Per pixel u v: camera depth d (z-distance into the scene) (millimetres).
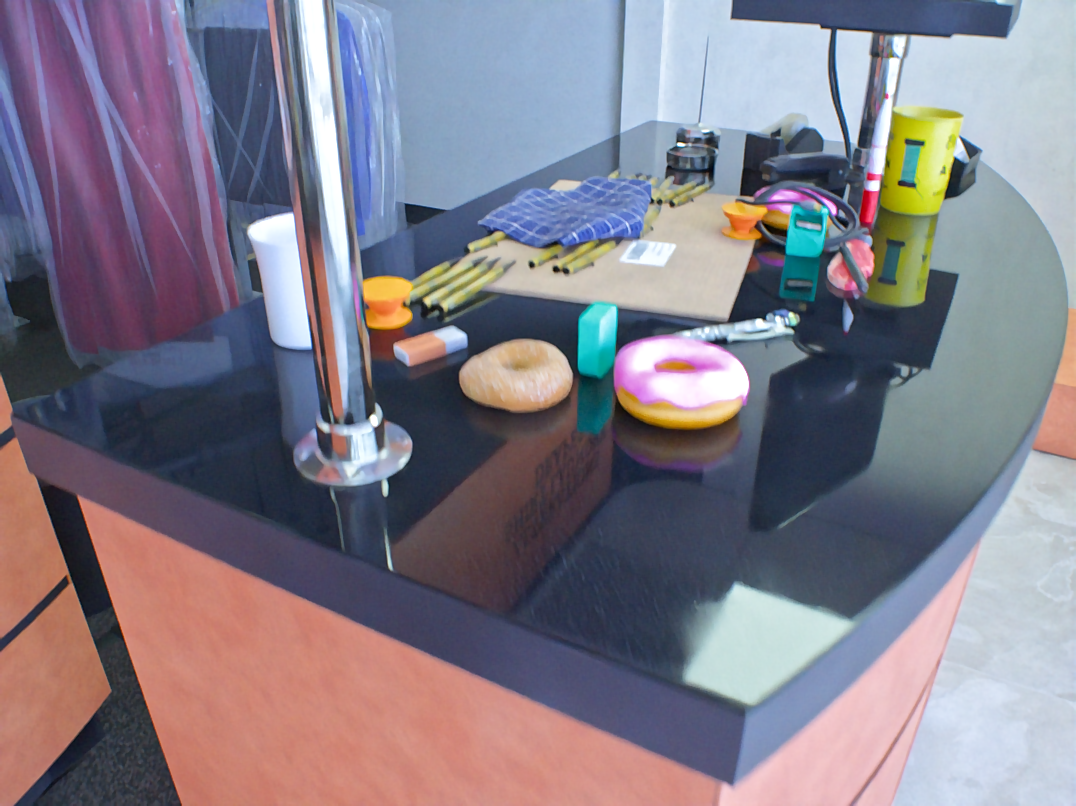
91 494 643
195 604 679
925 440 619
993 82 2648
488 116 3604
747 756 425
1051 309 833
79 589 1700
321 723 661
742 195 1181
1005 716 1512
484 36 3452
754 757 432
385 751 631
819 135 1345
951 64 2685
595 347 687
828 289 876
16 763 1246
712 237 1008
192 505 573
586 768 519
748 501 555
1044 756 1434
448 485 572
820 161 1170
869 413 654
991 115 2691
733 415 652
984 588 1813
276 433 630
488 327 794
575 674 453
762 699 413
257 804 797
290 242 775
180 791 887
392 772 639
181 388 692
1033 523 2010
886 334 780
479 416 651
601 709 455
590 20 3209
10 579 1199
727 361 649
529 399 646
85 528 1654
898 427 635
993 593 1799
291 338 748
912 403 667
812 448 610
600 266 922
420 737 597
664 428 635
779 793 533
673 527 531
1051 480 2168
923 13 1079
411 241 1010
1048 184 2693
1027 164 2699
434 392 685
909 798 1371
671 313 821
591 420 646
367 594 516
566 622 459
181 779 869
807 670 431
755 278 903
